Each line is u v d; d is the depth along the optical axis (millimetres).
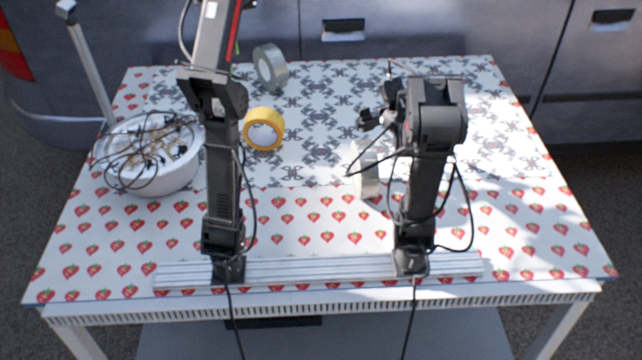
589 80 1868
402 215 913
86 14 1599
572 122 2026
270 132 1361
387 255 1029
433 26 1682
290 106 1449
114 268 1036
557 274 1012
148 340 1592
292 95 1491
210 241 926
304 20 1645
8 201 2371
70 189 2425
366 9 1630
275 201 1172
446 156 760
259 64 1487
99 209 1160
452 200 1168
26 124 1953
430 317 1640
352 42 1707
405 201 899
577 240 1076
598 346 1801
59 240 1093
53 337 1851
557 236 1085
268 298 982
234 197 863
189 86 753
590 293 1001
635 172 2467
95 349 1195
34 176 2496
